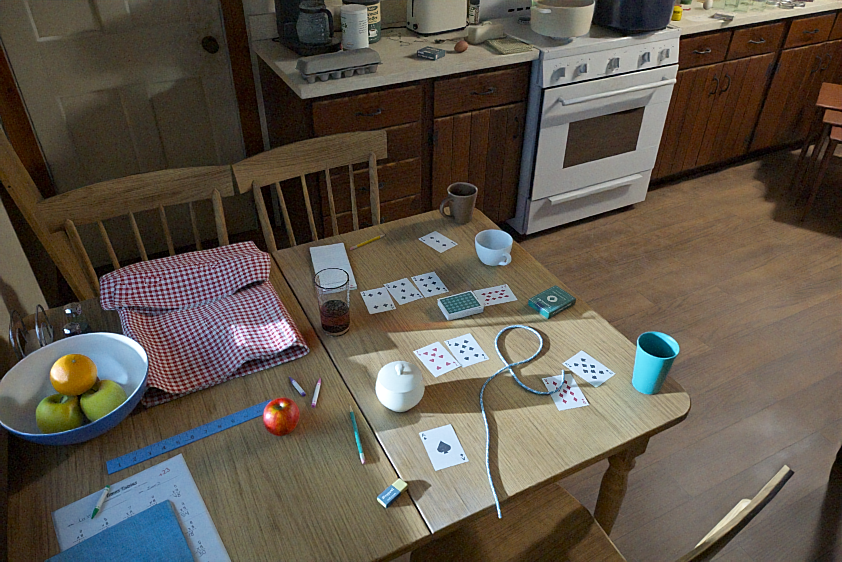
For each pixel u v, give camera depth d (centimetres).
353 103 236.4
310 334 141.9
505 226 322.8
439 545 134.2
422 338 141.1
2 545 111.9
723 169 376.1
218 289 150.9
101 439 117.9
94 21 239.7
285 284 156.7
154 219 290.2
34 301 204.6
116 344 127.2
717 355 247.2
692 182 362.6
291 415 116.6
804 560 179.6
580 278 287.3
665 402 126.3
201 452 115.7
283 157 183.1
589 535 136.3
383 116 245.1
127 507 106.5
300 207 274.4
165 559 98.7
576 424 121.6
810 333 258.1
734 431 216.9
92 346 127.4
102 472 112.1
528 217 301.7
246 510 106.2
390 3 285.0
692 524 188.5
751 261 299.2
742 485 199.5
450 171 274.4
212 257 159.3
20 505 106.7
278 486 110.0
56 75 242.2
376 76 232.4
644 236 316.1
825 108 354.9
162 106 267.0
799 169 347.8
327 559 99.4
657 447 211.2
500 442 118.0
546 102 268.4
